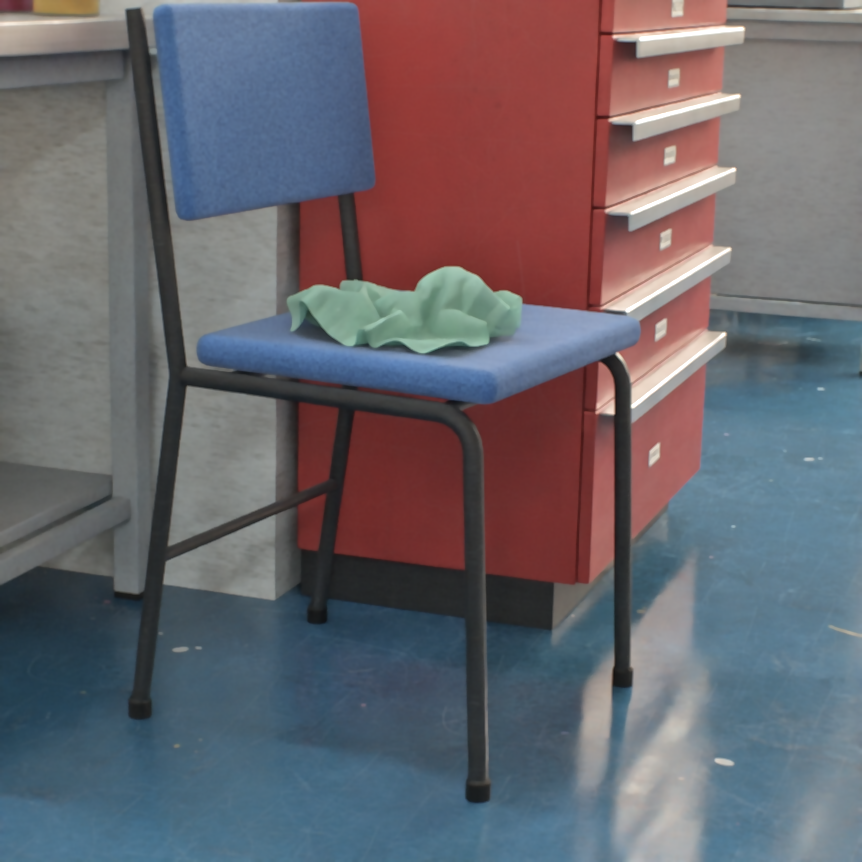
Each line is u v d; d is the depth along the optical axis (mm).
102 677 2402
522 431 2559
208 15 2128
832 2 4178
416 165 2532
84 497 2600
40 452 2795
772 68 4307
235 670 2437
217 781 2105
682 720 2308
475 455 1987
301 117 2293
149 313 2684
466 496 2000
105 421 2746
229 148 2163
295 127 2282
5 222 2734
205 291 2646
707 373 4324
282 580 2729
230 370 2658
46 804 2037
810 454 3611
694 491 3333
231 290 2632
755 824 2030
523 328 2211
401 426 2619
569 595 2676
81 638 2539
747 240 4408
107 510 2600
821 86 4278
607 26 2407
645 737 2254
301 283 2626
